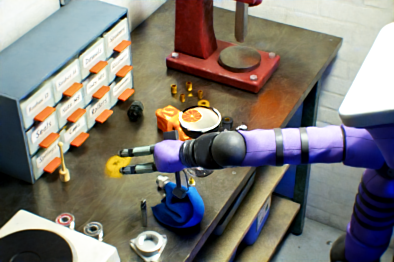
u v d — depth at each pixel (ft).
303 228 8.866
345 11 7.149
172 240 5.107
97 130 6.073
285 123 6.217
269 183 7.183
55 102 5.516
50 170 5.583
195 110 5.497
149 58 6.916
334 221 8.804
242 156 4.788
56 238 4.800
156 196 5.451
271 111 6.253
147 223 5.236
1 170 5.655
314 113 7.628
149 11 7.534
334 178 8.420
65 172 5.543
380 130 3.987
